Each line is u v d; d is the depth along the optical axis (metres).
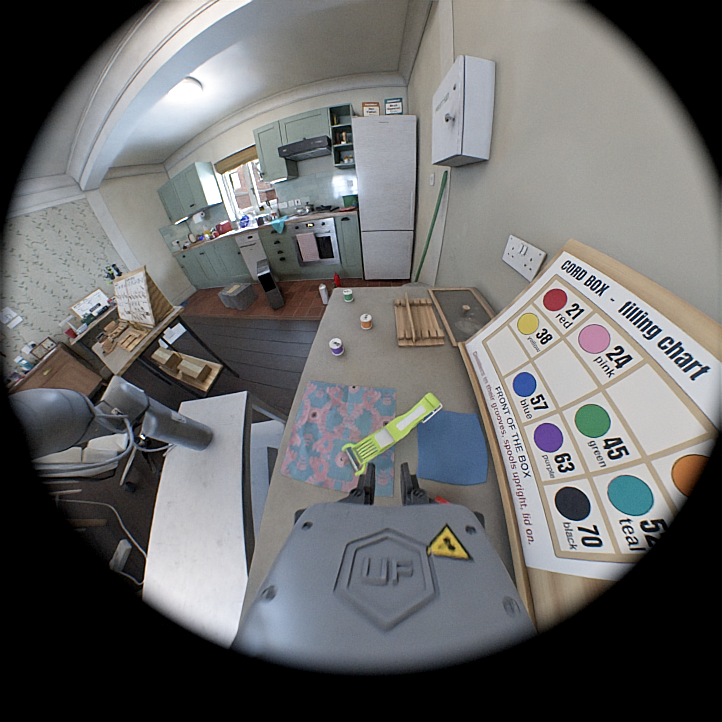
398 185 1.361
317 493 0.167
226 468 0.264
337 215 1.613
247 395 0.466
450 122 0.367
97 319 0.645
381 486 0.177
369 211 1.550
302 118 1.121
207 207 1.856
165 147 0.952
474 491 0.147
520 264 0.345
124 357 0.337
